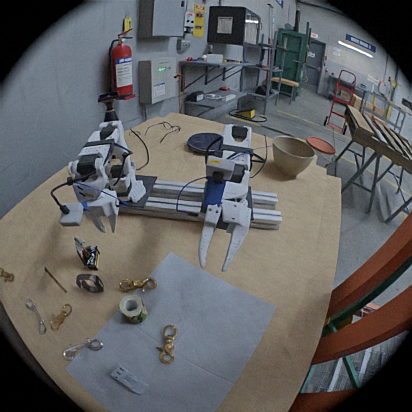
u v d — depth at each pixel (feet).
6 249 1.542
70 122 3.492
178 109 6.680
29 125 2.633
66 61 2.634
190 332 1.309
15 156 2.595
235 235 1.024
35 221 1.890
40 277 1.431
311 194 2.511
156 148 3.078
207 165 0.918
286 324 1.358
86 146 1.169
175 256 1.773
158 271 1.655
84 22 2.356
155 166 2.725
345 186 5.404
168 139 3.309
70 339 1.112
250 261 1.779
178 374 1.069
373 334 0.782
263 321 1.382
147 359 1.126
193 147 2.956
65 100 3.123
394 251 1.006
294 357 1.136
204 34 5.722
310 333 1.257
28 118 2.546
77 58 2.808
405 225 0.969
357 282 1.355
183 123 3.835
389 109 15.003
